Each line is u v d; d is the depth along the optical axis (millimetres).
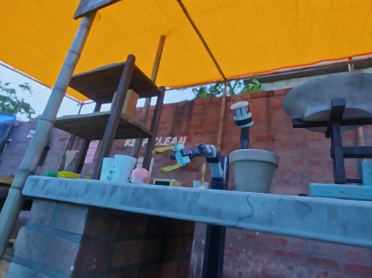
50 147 3824
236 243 1960
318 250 1690
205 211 378
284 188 1957
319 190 407
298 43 1933
